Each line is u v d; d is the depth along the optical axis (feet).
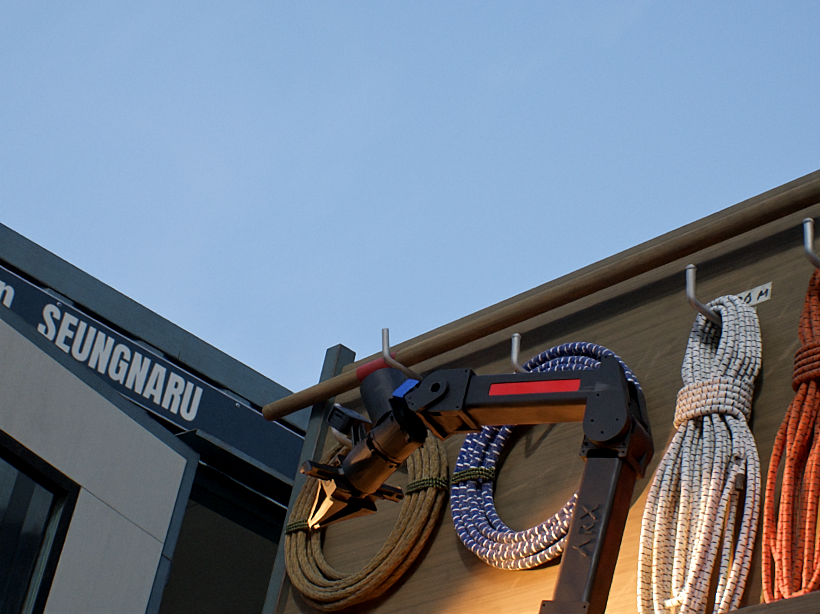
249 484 15.637
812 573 7.103
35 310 14.791
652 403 8.688
